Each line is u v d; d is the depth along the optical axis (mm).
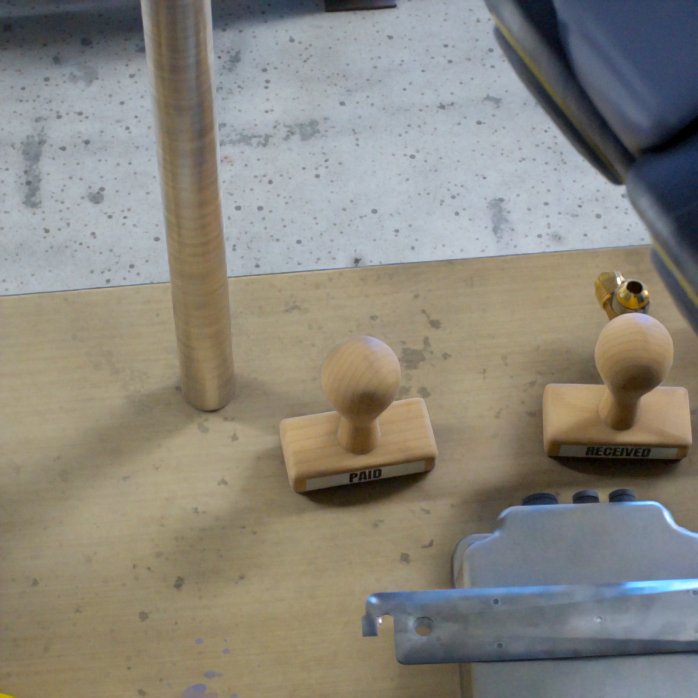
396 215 2045
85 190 2059
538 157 2098
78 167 2079
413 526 739
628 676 664
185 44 586
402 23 2219
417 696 696
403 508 744
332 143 2105
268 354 787
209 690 696
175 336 791
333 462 736
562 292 808
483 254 2015
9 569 724
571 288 810
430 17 2226
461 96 2150
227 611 716
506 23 258
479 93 2154
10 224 2030
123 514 740
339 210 2048
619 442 745
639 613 678
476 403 774
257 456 757
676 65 230
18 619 712
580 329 797
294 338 792
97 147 2096
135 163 2083
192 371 746
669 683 662
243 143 2103
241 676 700
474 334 795
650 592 683
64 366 781
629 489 724
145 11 579
